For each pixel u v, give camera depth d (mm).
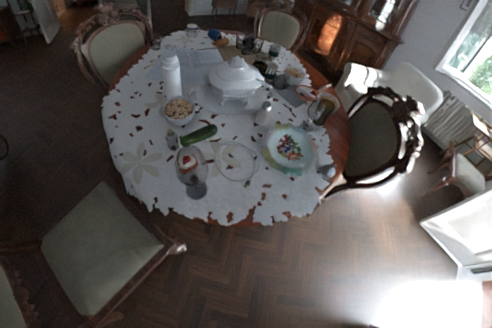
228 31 1464
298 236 1005
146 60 930
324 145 747
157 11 3535
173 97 684
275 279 767
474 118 1383
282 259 870
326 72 2930
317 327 564
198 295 627
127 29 942
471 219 765
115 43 880
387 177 595
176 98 696
